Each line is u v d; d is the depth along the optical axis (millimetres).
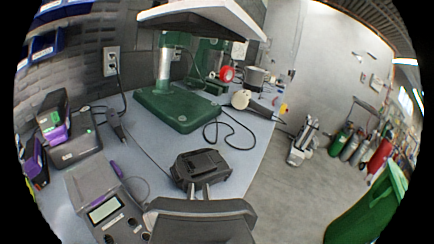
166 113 380
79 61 257
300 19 1453
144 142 292
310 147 1511
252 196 965
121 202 113
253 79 872
